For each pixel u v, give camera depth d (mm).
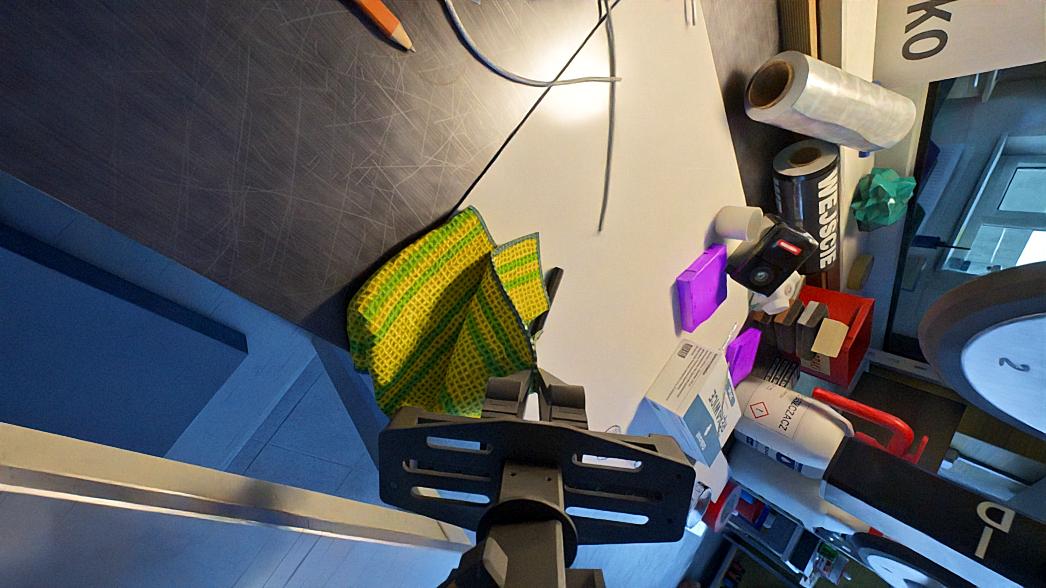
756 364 899
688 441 628
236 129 211
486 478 183
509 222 339
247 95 210
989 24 519
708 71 455
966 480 1389
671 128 443
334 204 252
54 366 562
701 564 4516
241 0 198
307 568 278
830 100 475
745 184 604
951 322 319
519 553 128
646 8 367
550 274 389
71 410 586
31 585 187
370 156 257
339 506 323
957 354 333
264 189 227
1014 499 1217
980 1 506
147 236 202
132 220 197
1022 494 1165
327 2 220
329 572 291
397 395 311
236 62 204
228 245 224
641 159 425
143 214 198
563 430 171
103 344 587
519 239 345
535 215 355
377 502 1385
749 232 571
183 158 202
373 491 1361
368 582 317
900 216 740
